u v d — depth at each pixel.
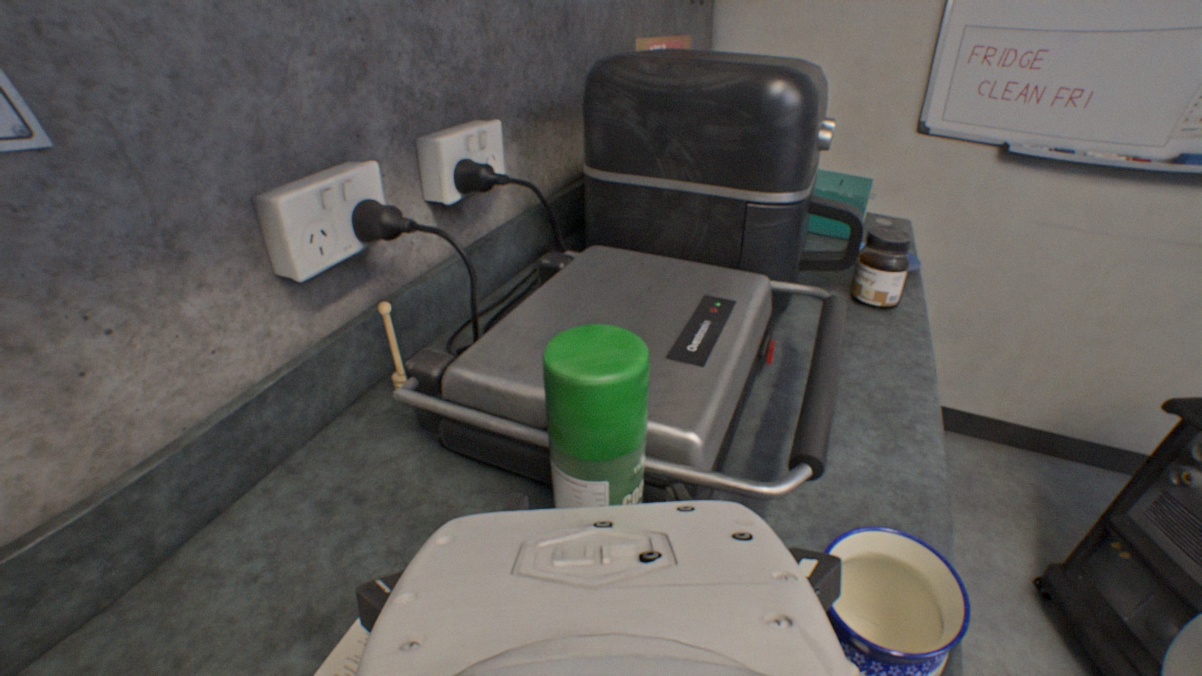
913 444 0.513
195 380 0.402
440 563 0.130
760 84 0.529
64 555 0.324
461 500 0.456
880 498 0.456
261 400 0.449
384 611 0.109
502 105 0.705
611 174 0.637
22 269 0.289
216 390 0.422
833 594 0.160
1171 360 1.452
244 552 0.400
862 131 1.509
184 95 0.344
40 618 0.321
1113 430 1.620
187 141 0.354
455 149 0.583
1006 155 1.377
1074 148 1.292
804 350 0.653
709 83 0.546
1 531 0.307
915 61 1.356
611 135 0.613
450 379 0.436
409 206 0.594
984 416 1.788
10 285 0.286
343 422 0.537
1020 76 1.263
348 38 0.456
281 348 0.477
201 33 0.344
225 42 0.360
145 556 0.372
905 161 1.501
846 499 0.457
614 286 0.552
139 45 0.314
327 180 0.438
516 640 0.092
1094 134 1.259
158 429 0.380
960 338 1.695
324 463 0.487
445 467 0.488
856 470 0.486
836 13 1.373
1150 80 1.169
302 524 0.427
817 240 0.954
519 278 0.810
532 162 0.811
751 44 1.505
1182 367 1.450
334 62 0.451
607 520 0.155
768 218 0.597
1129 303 1.425
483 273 0.734
